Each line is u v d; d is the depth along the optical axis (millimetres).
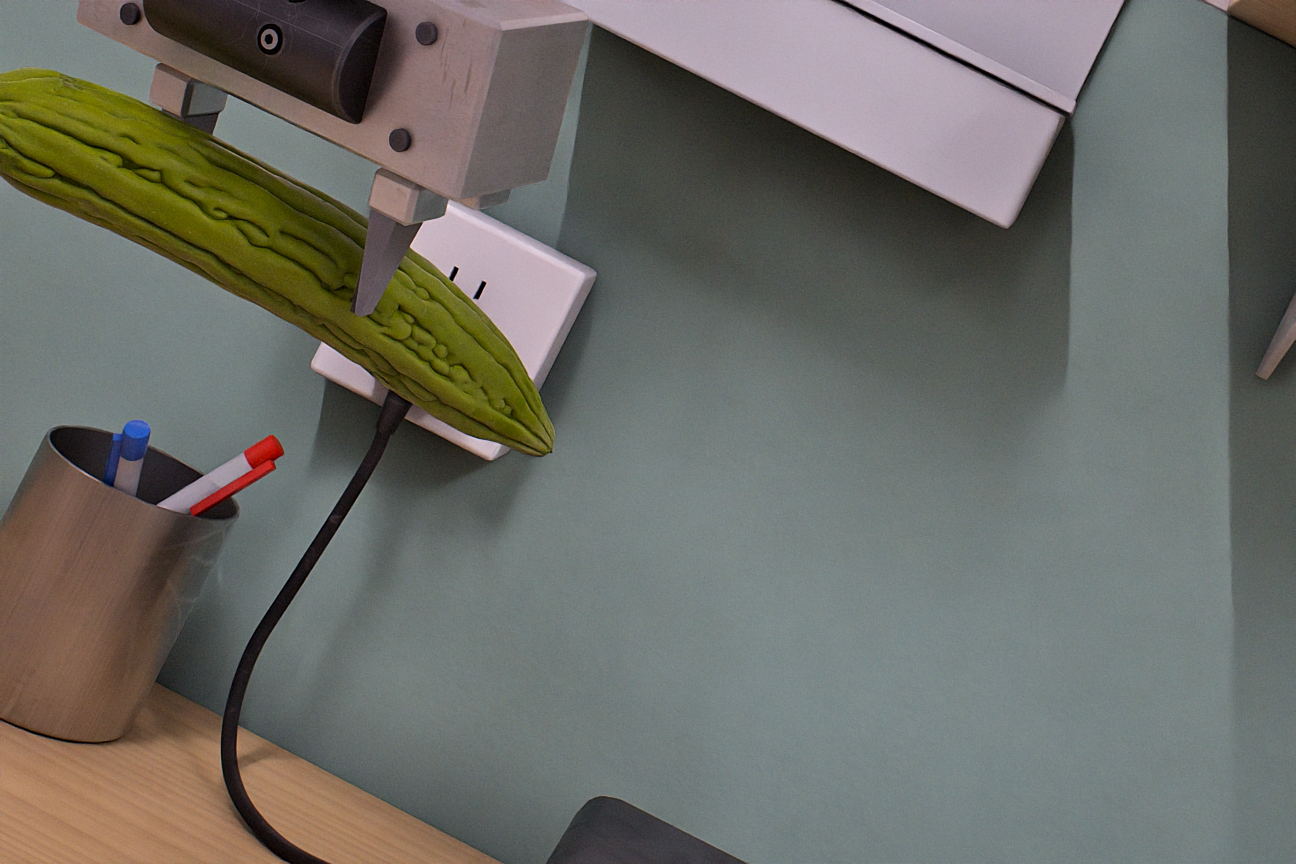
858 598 1050
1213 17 1062
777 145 1064
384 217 668
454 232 1033
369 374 1030
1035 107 970
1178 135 1059
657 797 1047
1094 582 1048
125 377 1064
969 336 1056
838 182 1062
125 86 1072
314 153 1068
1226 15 1062
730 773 1047
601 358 1060
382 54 647
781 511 1053
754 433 1056
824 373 1057
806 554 1052
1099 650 1046
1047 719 1045
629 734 1049
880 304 1058
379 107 649
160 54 680
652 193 1064
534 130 661
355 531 1058
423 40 639
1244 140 1058
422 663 1053
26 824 867
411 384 706
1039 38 1058
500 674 1052
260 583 1057
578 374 1059
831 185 1062
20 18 1076
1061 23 1058
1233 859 1039
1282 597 1046
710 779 1047
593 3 977
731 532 1053
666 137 1065
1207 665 1045
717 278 1061
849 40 974
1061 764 1044
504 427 721
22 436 1064
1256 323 1053
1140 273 1056
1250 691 1044
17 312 1067
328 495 1059
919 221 1060
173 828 921
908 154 970
